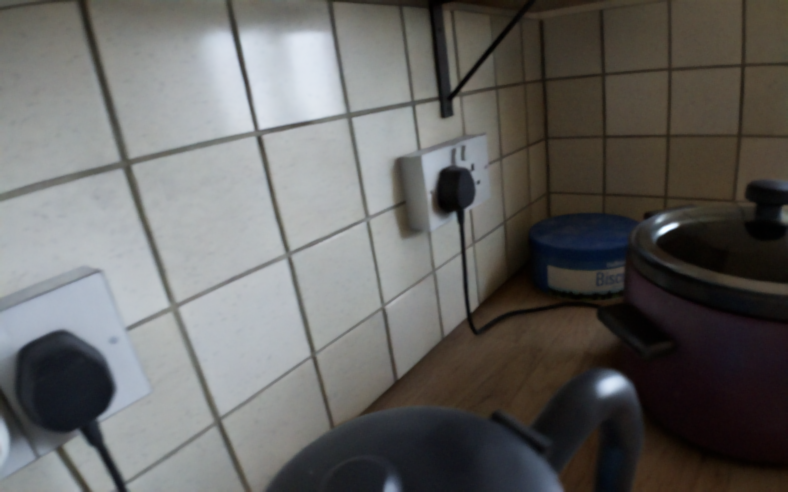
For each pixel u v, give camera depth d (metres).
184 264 0.308
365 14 0.415
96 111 0.250
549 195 0.850
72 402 0.209
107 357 0.243
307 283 0.400
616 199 0.772
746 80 0.587
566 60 0.735
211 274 0.325
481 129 0.616
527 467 0.152
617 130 0.728
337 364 0.444
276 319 0.378
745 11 0.554
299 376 0.405
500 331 0.606
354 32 0.407
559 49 0.735
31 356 0.199
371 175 0.450
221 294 0.334
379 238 0.472
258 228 0.353
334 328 0.434
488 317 0.646
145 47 0.266
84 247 0.254
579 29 0.703
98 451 0.230
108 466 0.234
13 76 0.211
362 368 0.475
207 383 0.333
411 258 0.522
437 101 0.525
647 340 0.347
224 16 0.305
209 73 0.303
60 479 0.251
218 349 0.337
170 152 0.293
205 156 0.310
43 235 0.235
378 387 0.501
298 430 0.412
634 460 0.227
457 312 0.624
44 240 0.236
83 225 0.252
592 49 0.703
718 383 0.324
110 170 0.264
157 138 0.281
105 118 0.255
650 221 0.446
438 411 0.187
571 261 0.634
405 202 0.506
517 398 0.476
